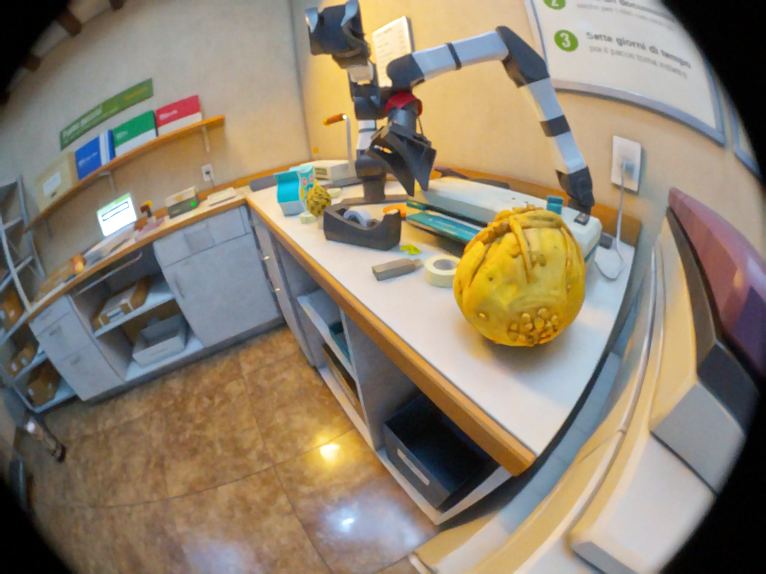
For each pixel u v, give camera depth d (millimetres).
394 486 799
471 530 242
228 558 477
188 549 453
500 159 647
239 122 1463
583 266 172
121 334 1331
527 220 171
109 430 891
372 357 576
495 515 220
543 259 159
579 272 160
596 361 185
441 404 216
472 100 618
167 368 1378
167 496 662
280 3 1038
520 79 323
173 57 905
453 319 279
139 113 991
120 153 981
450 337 256
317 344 1180
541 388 182
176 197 1202
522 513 202
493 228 188
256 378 1343
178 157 1335
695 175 138
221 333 1453
